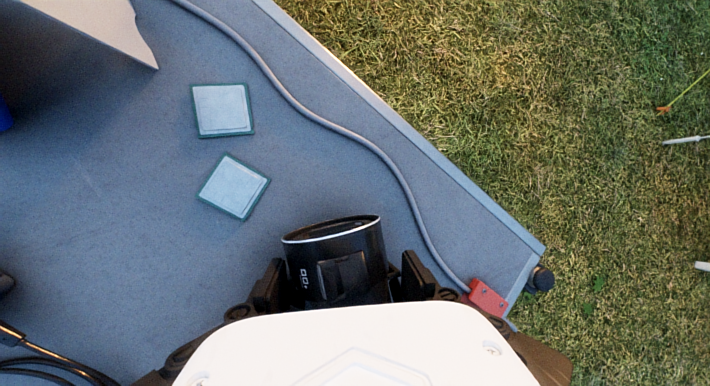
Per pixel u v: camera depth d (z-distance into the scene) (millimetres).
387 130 211
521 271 246
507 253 242
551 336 1004
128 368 168
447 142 897
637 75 1119
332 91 200
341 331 78
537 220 995
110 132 165
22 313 154
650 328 1158
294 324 81
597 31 1059
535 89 991
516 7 960
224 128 177
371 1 826
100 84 163
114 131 165
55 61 157
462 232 229
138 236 169
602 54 1077
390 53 837
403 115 856
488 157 937
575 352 1040
